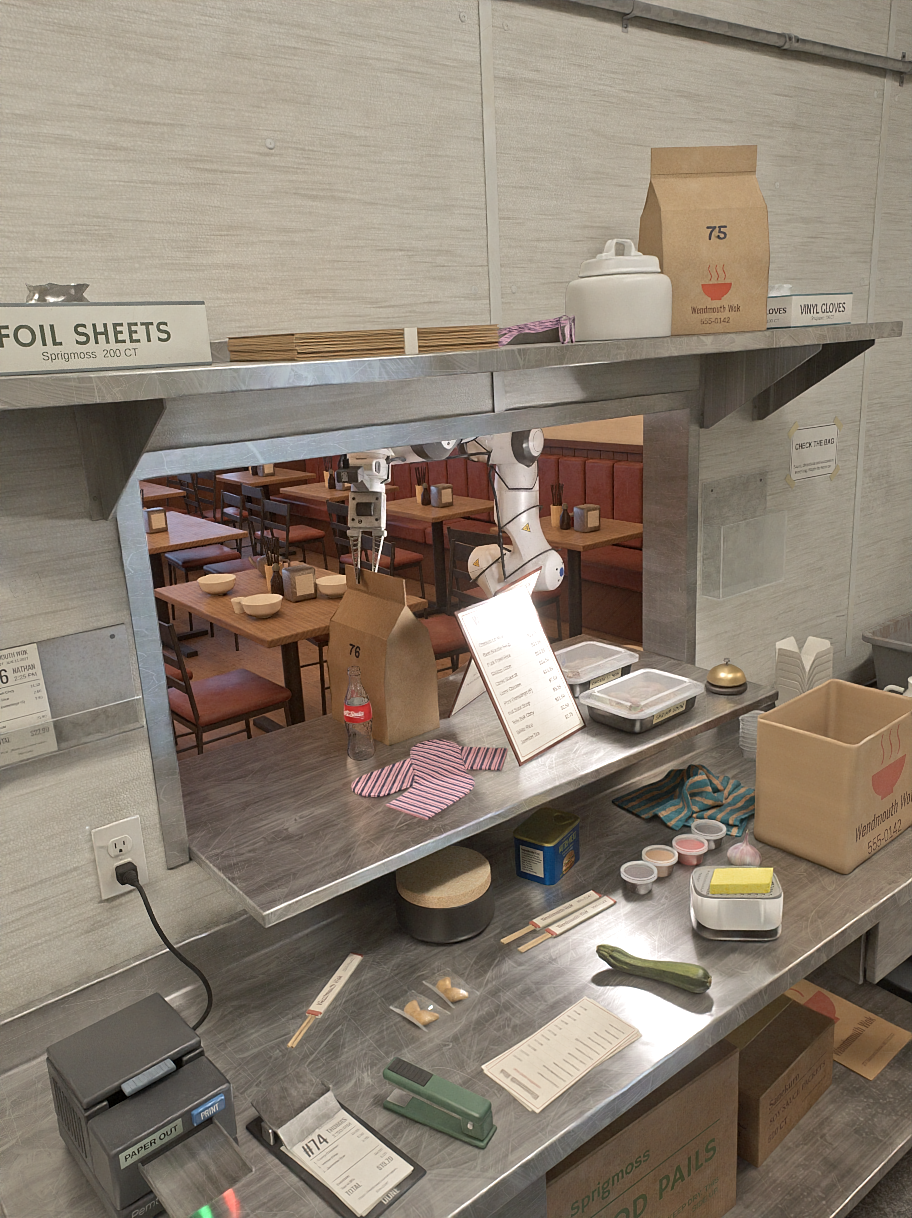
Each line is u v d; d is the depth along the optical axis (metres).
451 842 1.507
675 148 1.695
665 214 1.674
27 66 1.181
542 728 1.782
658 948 1.546
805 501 2.392
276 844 1.492
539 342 1.747
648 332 1.580
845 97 2.190
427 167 1.550
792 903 1.648
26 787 1.333
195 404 1.382
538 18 1.632
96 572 1.338
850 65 2.179
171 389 1.054
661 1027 1.374
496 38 1.588
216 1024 1.427
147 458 1.349
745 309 1.732
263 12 1.345
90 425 1.291
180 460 1.379
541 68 1.654
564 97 1.696
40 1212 1.140
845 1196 1.819
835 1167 1.880
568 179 1.735
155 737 1.432
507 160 1.645
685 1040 1.348
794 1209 1.797
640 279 1.556
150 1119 1.107
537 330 1.563
